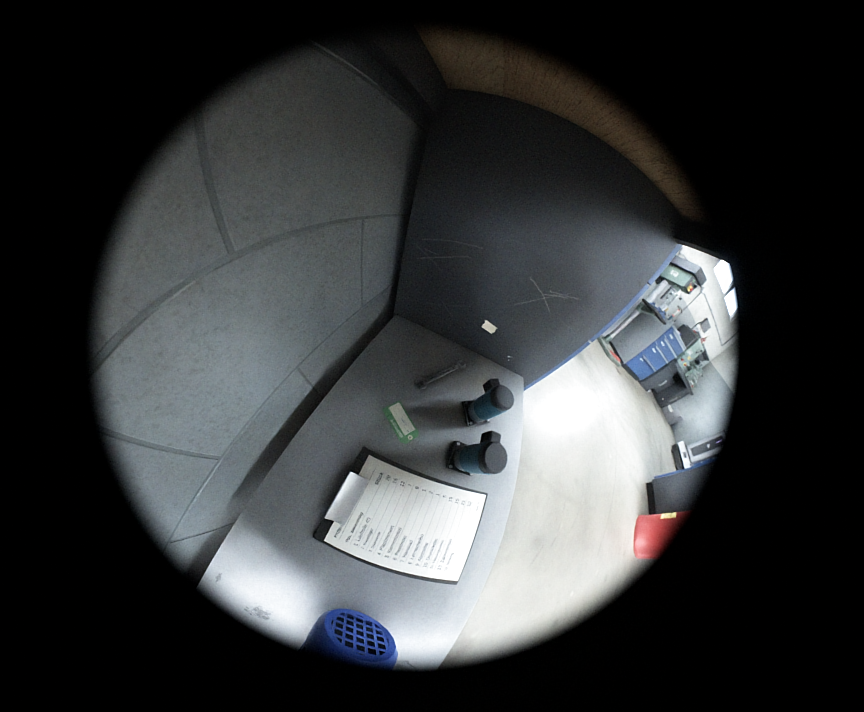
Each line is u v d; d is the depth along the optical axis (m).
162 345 0.053
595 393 0.775
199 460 0.094
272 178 0.089
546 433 0.539
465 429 0.359
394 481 0.257
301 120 0.059
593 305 0.248
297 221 0.153
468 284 0.389
